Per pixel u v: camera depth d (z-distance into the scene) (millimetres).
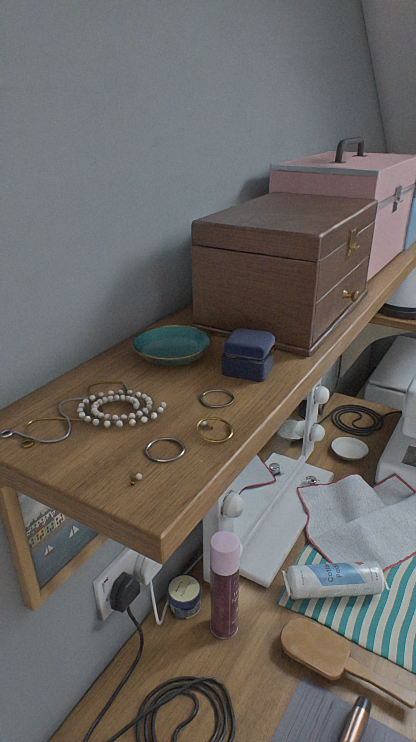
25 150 485
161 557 384
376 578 941
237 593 859
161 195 679
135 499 410
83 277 591
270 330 648
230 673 843
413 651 871
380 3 1106
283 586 993
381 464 1210
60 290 566
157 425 503
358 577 941
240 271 635
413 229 1076
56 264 552
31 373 559
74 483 428
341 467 1310
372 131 1416
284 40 863
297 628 883
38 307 545
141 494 416
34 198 507
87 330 619
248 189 882
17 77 459
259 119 856
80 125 534
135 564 838
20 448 472
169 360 588
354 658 864
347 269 699
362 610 943
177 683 830
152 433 491
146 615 942
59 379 588
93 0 510
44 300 549
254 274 627
